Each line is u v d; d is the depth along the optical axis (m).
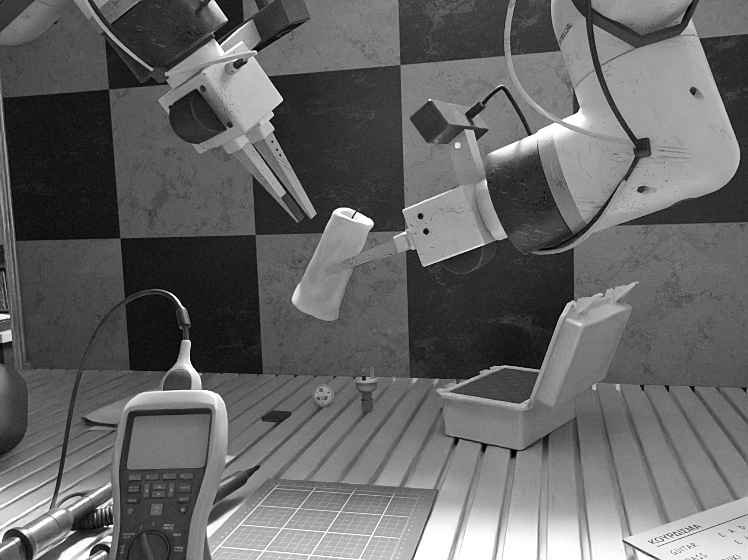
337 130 1.387
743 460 0.951
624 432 1.041
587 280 1.302
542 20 1.271
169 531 0.590
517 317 1.341
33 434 1.134
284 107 1.408
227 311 1.489
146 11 0.595
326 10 1.366
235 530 0.763
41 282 1.595
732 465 0.903
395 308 1.398
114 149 1.512
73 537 0.768
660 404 1.173
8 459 1.023
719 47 1.207
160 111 1.476
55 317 1.596
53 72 1.527
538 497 0.826
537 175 0.597
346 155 1.388
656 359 1.288
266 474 0.926
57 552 0.736
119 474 0.619
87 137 1.525
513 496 0.831
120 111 1.499
